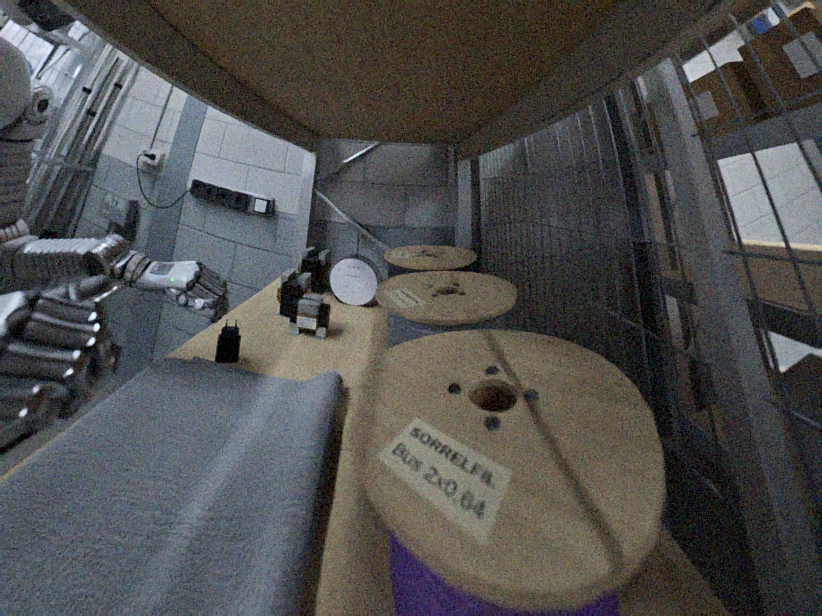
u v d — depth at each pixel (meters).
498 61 0.411
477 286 0.438
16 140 0.256
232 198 0.977
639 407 0.089
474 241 0.968
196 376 0.189
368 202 1.074
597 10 0.295
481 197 1.064
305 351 0.324
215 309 0.276
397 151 1.229
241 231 0.921
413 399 0.138
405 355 0.210
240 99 0.569
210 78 0.463
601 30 0.317
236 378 0.210
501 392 0.148
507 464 0.072
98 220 0.776
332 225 0.995
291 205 1.033
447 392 0.146
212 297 0.285
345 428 0.168
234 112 0.539
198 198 0.977
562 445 0.078
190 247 0.824
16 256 0.173
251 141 1.199
